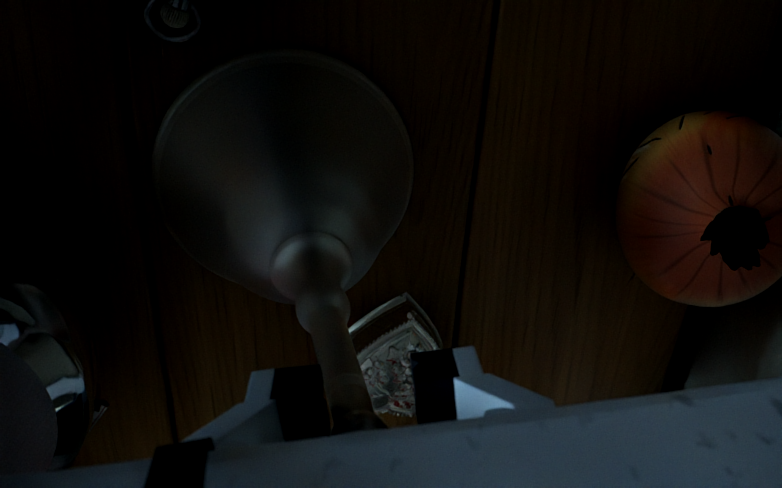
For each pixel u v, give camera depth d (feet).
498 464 0.384
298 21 0.778
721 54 0.991
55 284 0.721
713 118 0.919
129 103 0.767
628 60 0.949
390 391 1.062
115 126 0.770
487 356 1.171
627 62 0.950
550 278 1.122
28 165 0.757
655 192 0.917
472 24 0.850
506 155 0.971
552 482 0.371
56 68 0.712
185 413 1.029
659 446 0.397
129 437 1.017
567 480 0.373
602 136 1.005
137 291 0.894
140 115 0.774
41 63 0.703
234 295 0.949
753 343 1.207
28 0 0.663
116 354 0.934
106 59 0.726
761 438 0.403
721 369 1.291
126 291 0.889
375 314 1.042
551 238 1.078
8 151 0.740
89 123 0.757
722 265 0.929
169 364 0.973
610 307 1.202
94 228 0.827
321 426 0.539
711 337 1.308
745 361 1.230
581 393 1.300
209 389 1.020
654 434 0.407
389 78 0.854
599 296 1.179
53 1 0.673
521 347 1.185
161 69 0.754
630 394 1.348
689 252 0.926
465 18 0.842
